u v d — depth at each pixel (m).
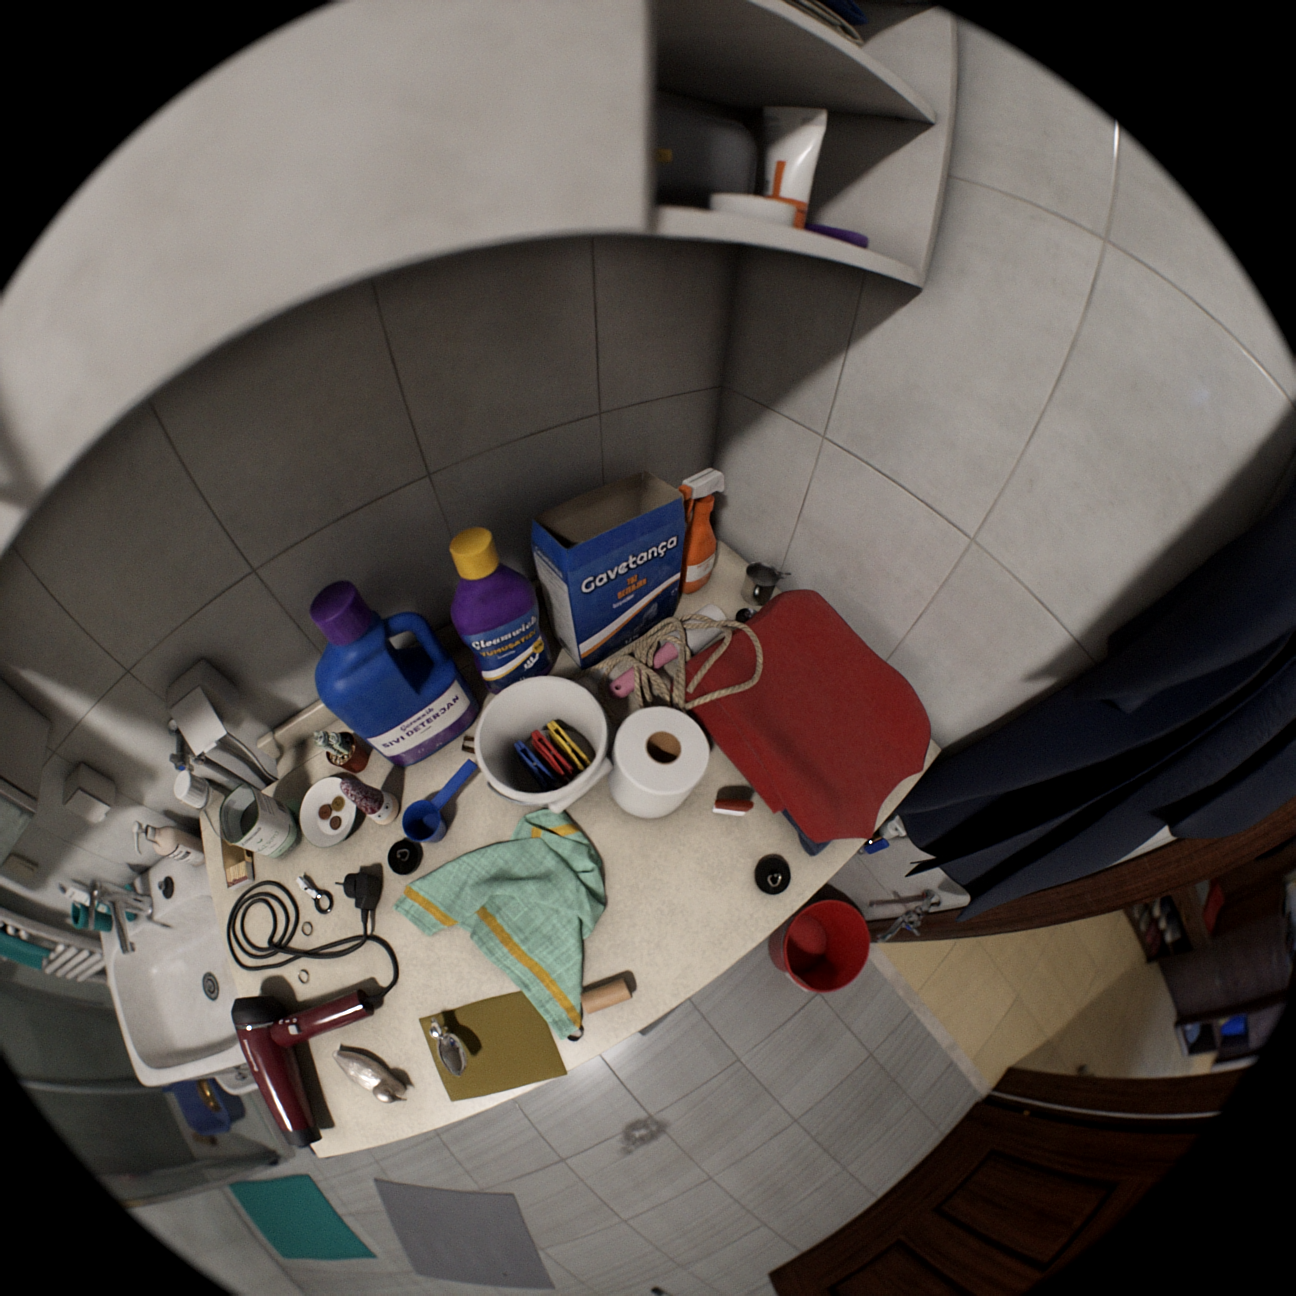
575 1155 0.772
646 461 0.648
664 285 0.416
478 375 0.398
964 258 0.206
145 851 0.446
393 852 0.489
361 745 0.585
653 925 0.462
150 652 0.321
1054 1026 0.777
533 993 0.410
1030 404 0.253
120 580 0.246
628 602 0.598
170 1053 0.303
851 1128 0.763
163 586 0.297
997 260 0.179
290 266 0.073
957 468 0.371
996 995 0.938
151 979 0.399
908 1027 0.947
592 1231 0.578
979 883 0.541
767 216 0.169
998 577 0.390
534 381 0.443
